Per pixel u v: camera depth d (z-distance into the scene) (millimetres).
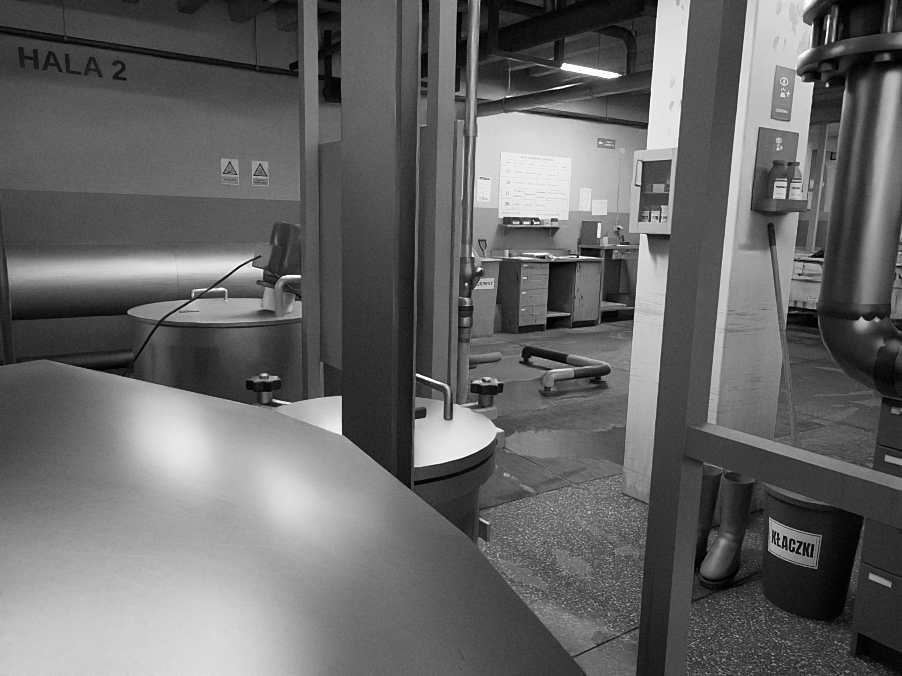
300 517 117
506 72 8433
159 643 80
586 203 9533
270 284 2192
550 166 9053
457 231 1494
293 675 84
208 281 3945
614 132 9625
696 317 942
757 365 3169
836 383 6192
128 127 6201
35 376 155
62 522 94
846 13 788
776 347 3236
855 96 809
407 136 568
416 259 575
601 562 2827
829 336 856
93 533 92
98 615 82
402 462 617
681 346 961
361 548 116
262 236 7040
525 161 8804
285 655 86
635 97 9750
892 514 760
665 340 982
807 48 2998
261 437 153
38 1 5694
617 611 2475
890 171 799
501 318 8620
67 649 78
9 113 5698
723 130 912
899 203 809
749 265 3011
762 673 2158
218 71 6557
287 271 2205
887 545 2125
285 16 6608
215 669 79
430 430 999
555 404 5240
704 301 946
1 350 5922
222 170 6715
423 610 109
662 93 3155
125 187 6262
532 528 3121
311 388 2106
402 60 565
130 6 6067
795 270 9184
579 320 8997
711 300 955
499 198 8662
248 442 146
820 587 2435
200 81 6481
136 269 3732
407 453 608
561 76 8837
